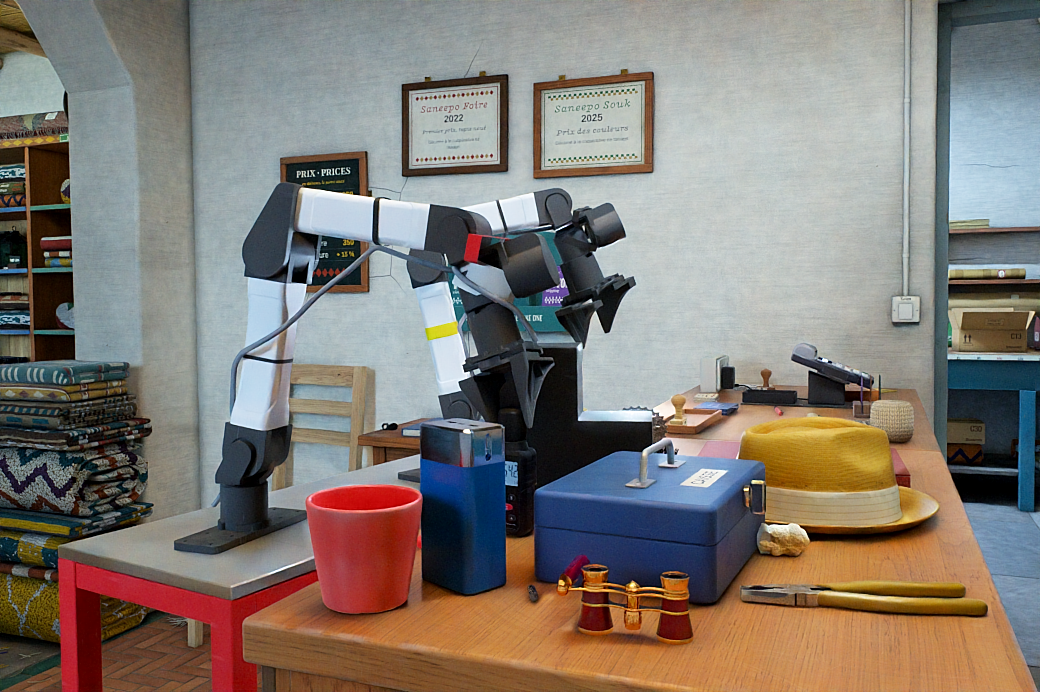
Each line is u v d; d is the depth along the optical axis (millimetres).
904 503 1150
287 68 3422
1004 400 5515
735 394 2474
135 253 3356
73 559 1131
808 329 2743
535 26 3037
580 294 1572
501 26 3084
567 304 1603
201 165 3598
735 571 865
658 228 2905
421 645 713
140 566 1060
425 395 3255
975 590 831
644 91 2893
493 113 3095
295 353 3461
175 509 3536
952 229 5396
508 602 810
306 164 3394
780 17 2737
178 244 3542
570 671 664
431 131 3188
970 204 5542
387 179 3277
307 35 3382
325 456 3428
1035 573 3788
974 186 5529
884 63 2633
